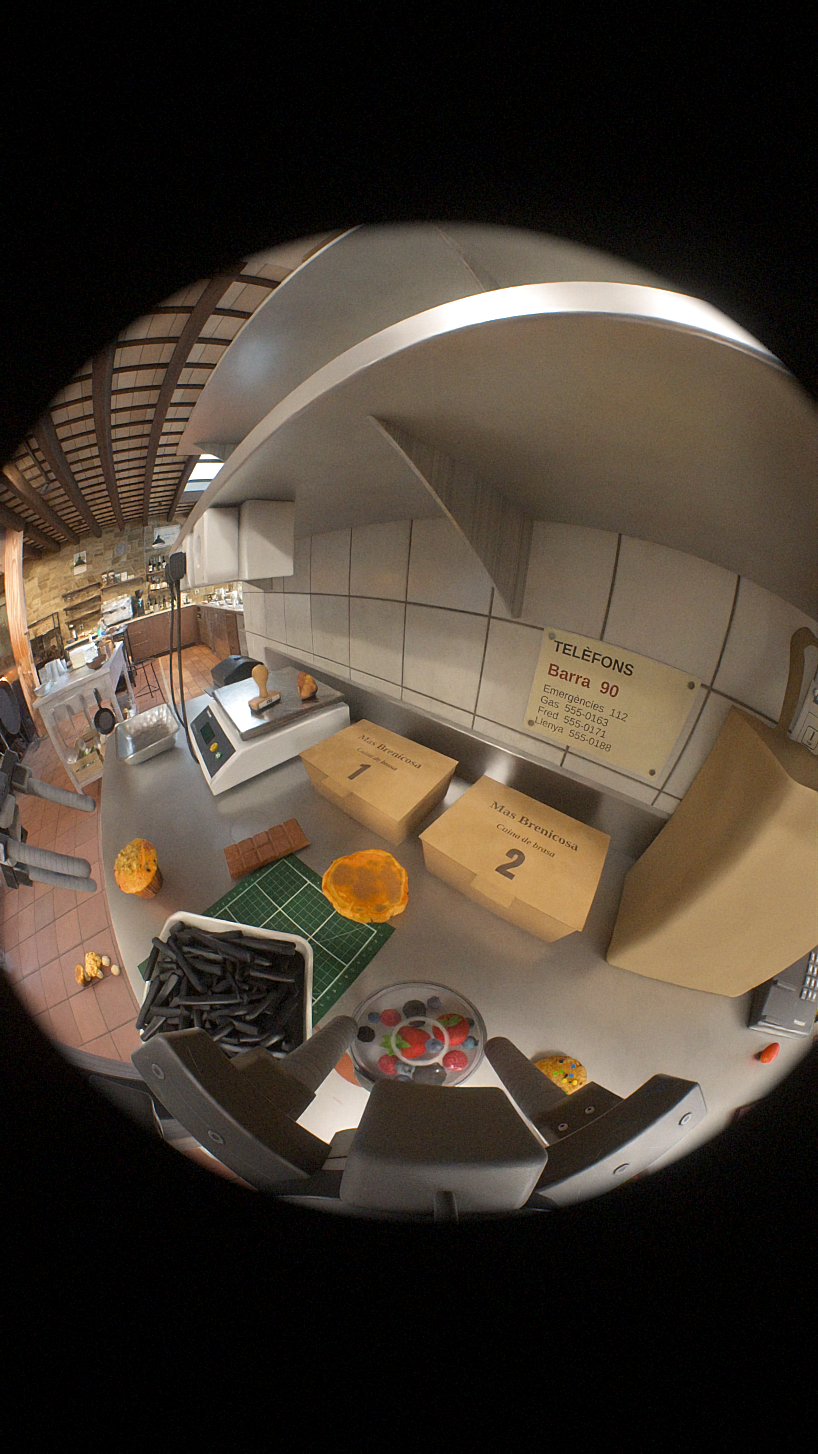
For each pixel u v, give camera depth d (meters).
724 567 0.161
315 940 0.220
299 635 0.675
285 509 0.226
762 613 0.150
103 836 0.219
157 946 0.112
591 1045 0.120
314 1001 0.162
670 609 0.227
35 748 1.009
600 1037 0.125
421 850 0.347
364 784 0.351
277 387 0.208
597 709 0.321
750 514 0.058
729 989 0.095
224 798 0.369
